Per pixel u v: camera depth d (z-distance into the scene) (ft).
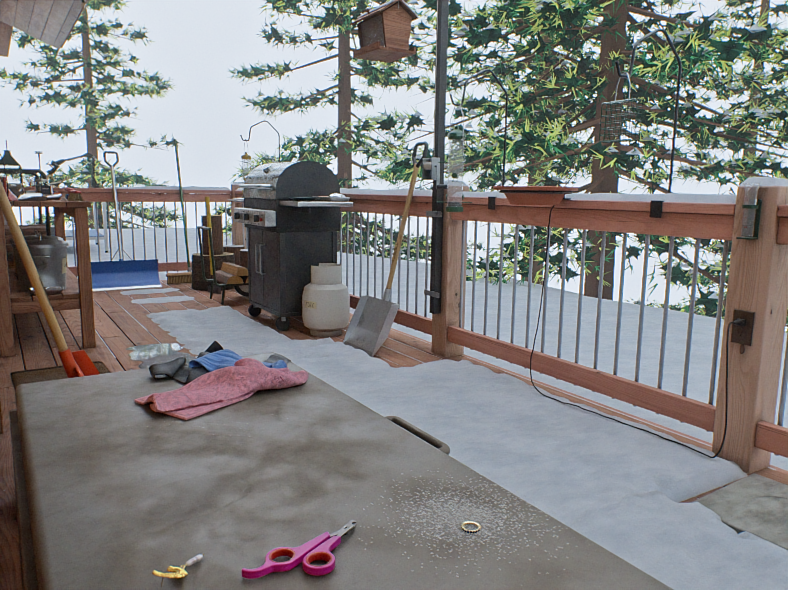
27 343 12.609
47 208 16.150
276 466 2.894
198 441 3.166
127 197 20.252
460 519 2.453
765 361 7.076
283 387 3.977
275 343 12.630
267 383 3.881
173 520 2.417
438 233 11.733
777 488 6.586
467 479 2.793
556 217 9.455
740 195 7.075
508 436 7.770
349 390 9.463
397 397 9.150
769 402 7.247
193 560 2.129
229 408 3.643
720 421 7.461
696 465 7.025
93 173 31.705
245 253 19.405
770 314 6.992
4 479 6.810
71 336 13.237
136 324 14.477
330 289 13.295
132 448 3.072
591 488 6.473
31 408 3.603
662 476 6.732
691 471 6.891
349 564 2.150
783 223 6.763
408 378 10.108
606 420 8.382
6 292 11.462
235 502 2.560
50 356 11.681
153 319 14.949
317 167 13.811
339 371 10.449
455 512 2.506
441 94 11.338
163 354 11.930
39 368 10.858
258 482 2.735
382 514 2.481
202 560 2.162
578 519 5.750
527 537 2.335
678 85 7.841
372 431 3.328
